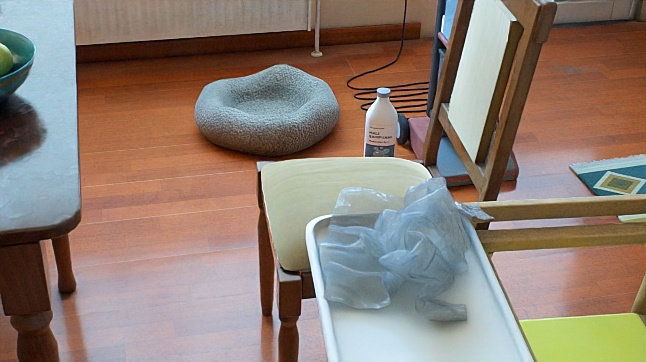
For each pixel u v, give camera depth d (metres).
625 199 1.444
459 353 1.181
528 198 2.805
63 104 1.627
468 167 1.866
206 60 3.532
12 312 1.442
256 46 3.602
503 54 1.710
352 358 1.168
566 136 3.127
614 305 2.399
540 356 1.407
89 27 3.292
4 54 1.620
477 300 1.269
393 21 3.697
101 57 3.480
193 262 2.495
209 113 2.959
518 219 1.436
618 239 1.429
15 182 1.416
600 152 3.046
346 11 3.627
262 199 2.083
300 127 2.929
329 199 1.897
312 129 2.960
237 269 2.476
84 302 2.346
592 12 3.904
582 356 1.410
